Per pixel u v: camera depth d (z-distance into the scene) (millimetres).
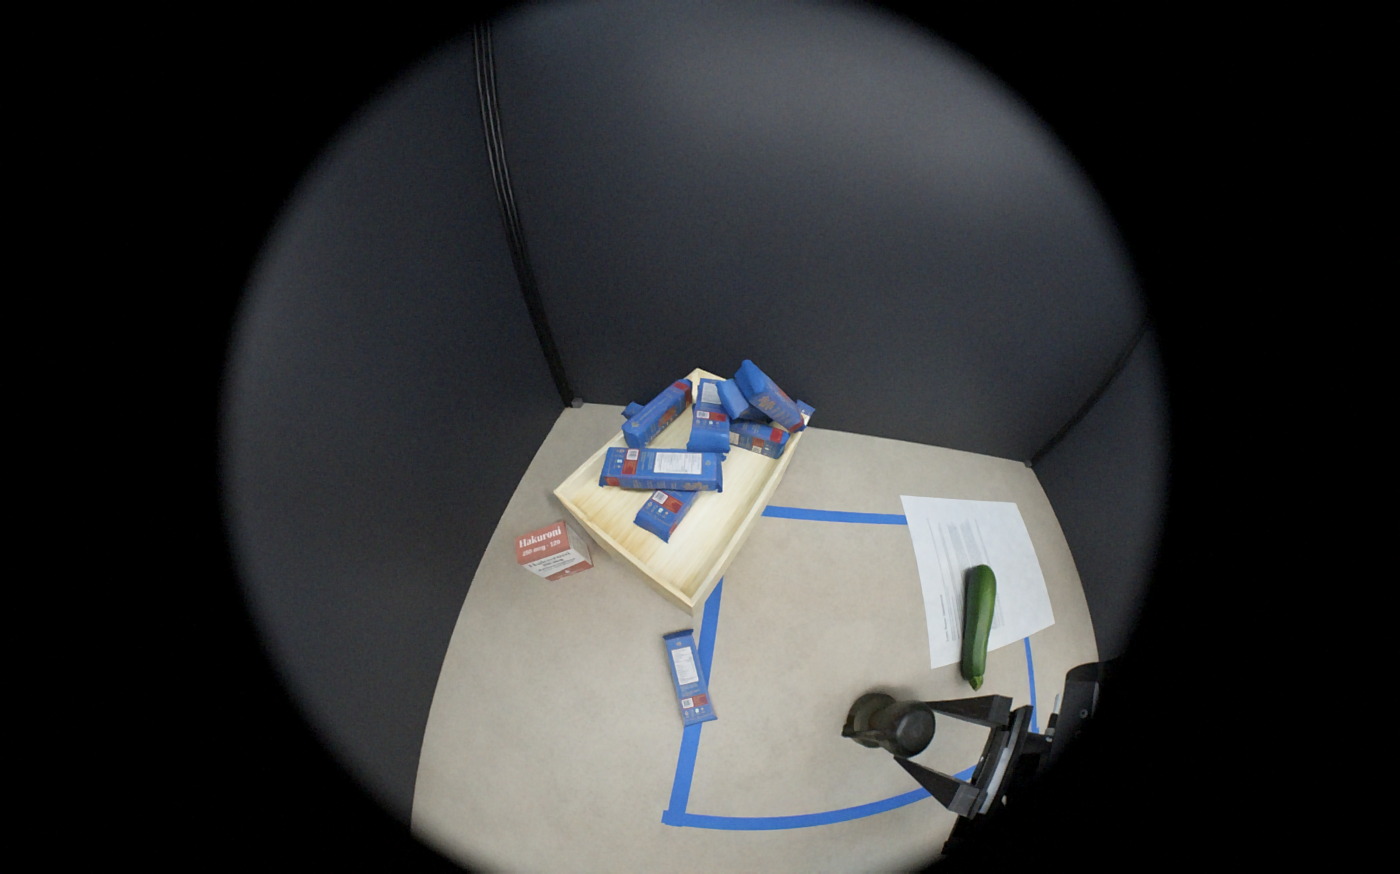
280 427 60
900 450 472
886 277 270
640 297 361
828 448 475
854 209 218
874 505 393
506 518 372
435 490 243
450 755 126
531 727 185
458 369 262
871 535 358
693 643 258
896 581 306
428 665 185
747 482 279
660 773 167
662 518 227
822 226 245
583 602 301
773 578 326
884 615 277
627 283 345
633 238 292
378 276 124
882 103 107
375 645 124
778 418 258
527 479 424
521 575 316
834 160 179
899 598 289
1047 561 260
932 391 382
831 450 471
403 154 79
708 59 108
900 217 205
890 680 218
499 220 247
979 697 97
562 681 231
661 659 260
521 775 138
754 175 214
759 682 240
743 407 233
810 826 105
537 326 395
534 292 354
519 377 386
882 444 482
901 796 104
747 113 157
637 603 305
